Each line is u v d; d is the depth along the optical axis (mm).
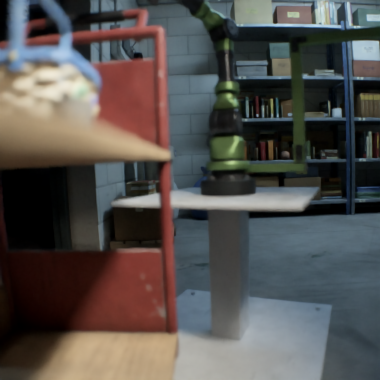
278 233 2666
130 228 2195
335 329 1082
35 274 746
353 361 885
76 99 356
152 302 748
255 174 3475
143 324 754
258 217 3476
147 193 2218
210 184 985
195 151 3771
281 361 900
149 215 2189
